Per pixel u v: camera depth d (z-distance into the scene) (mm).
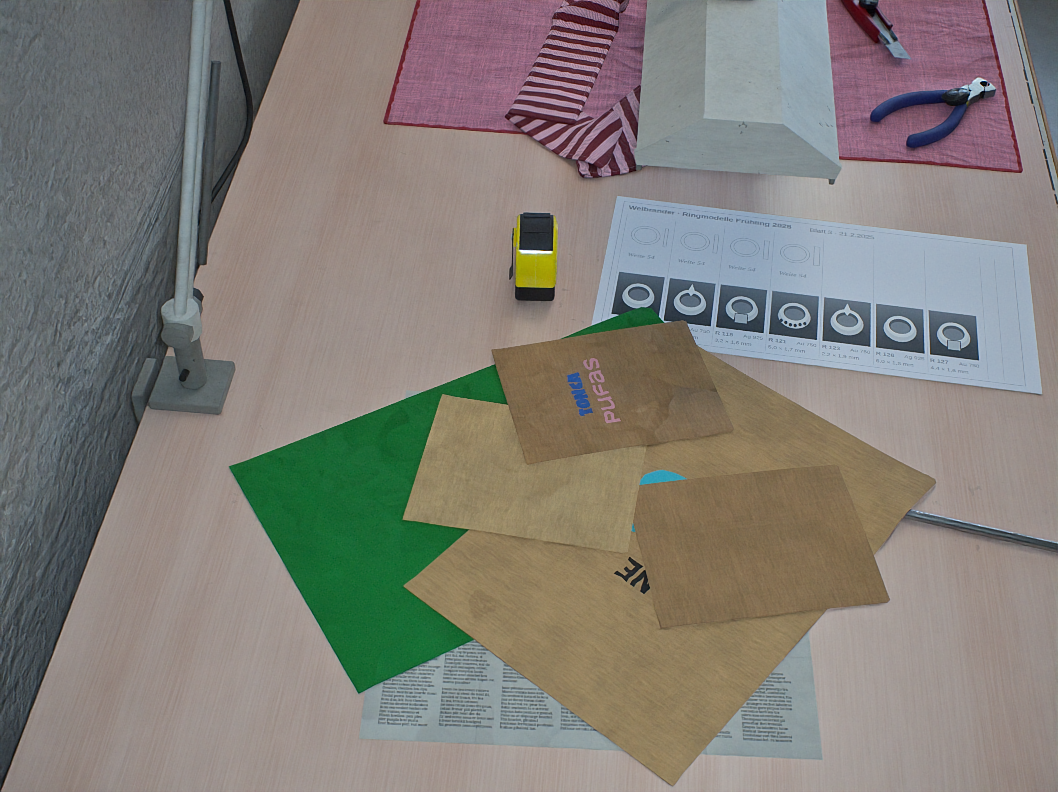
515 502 1246
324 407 1323
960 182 1570
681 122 1267
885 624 1172
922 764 1086
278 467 1271
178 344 1263
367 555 1207
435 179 1555
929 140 1605
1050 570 1213
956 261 1479
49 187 1212
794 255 1480
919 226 1518
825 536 1229
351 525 1229
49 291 1231
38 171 1186
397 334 1390
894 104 1643
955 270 1470
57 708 1103
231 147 1765
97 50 1295
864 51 1739
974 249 1492
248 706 1108
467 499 1249
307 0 1792
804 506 1251
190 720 1099
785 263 1472
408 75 1685
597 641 1153
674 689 1124
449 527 1229
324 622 1161
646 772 1077
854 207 1537
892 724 1109
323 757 1080
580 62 1704
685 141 1267
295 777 1068
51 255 1228
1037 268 1476
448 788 1064
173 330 1251
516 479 1265
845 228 1511
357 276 1446
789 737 1099
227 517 1233
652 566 1203
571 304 1424
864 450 1299
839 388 1353
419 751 1085
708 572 1201
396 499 1249
